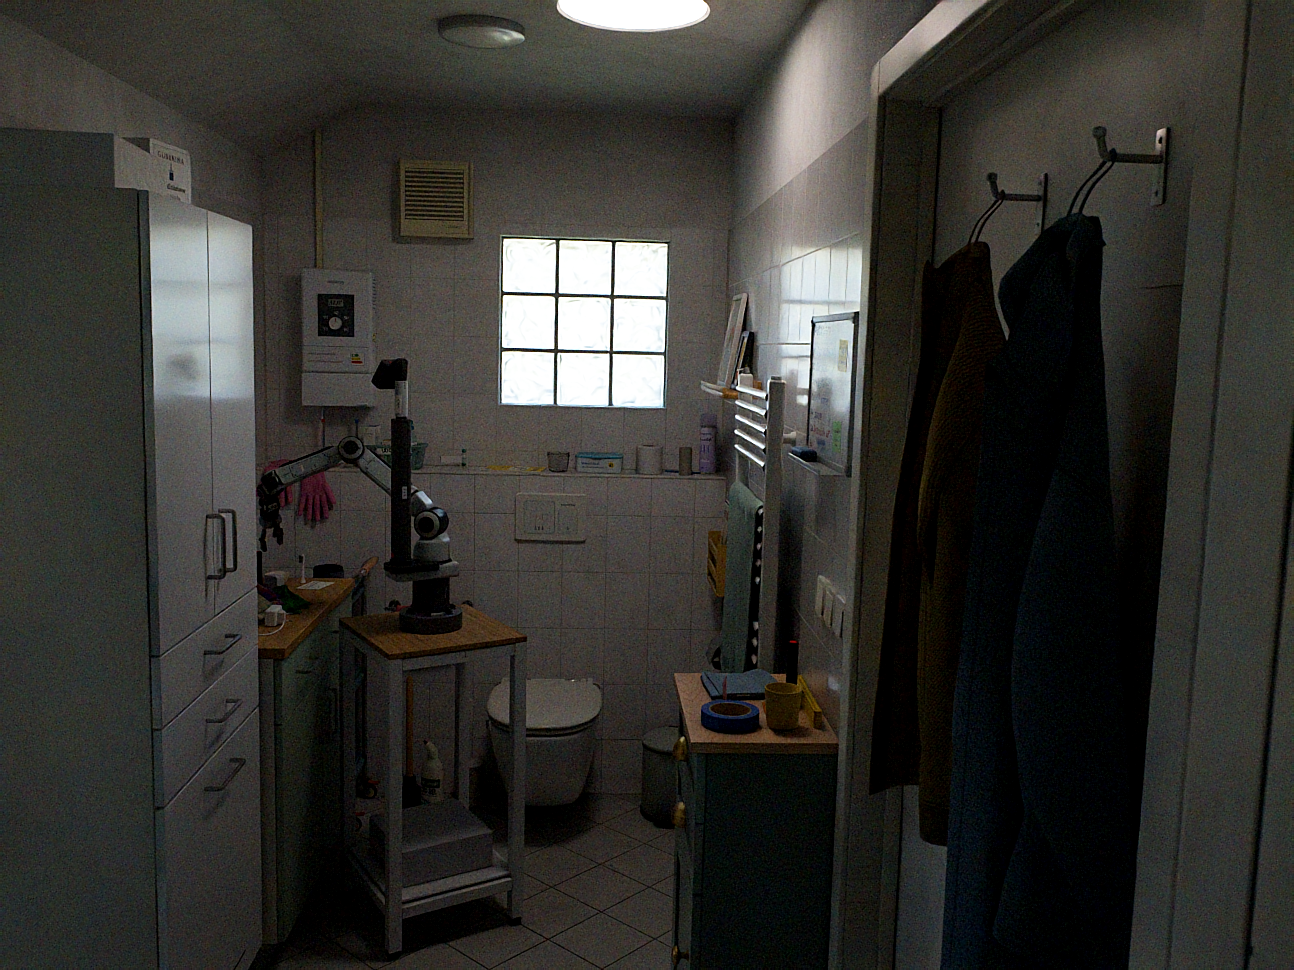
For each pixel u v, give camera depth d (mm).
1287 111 586
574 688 3687
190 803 2214
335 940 2948
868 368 1891
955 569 1360
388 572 2947
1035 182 1434
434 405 3940
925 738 1401
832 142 2278
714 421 3912
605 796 3933
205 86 2982
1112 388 1211
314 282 3778
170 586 2084
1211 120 840
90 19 2335
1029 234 1451
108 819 2071
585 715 3438
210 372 2280
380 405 3930
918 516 1376
